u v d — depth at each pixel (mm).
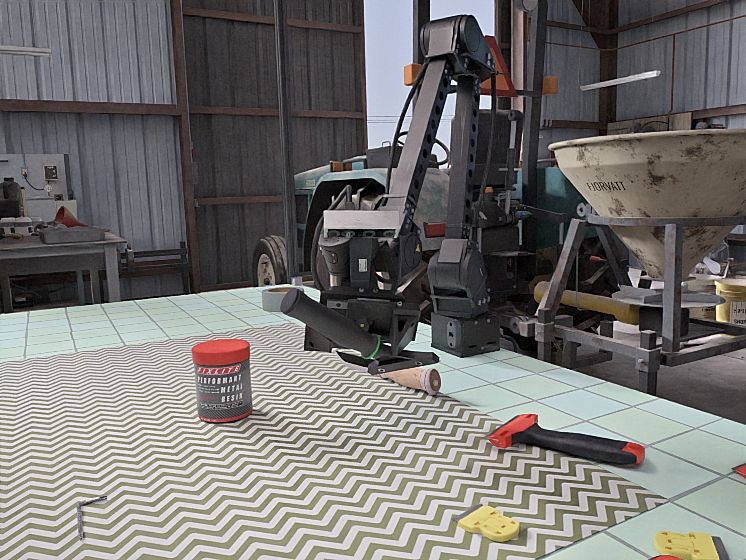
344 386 918
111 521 549
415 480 613
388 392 885
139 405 857
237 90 6592
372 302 730
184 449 704
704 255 2277
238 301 1683
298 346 1166
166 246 6291
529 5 3218
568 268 2505
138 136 6031
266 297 1519
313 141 7108
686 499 560
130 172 6036
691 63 7809
